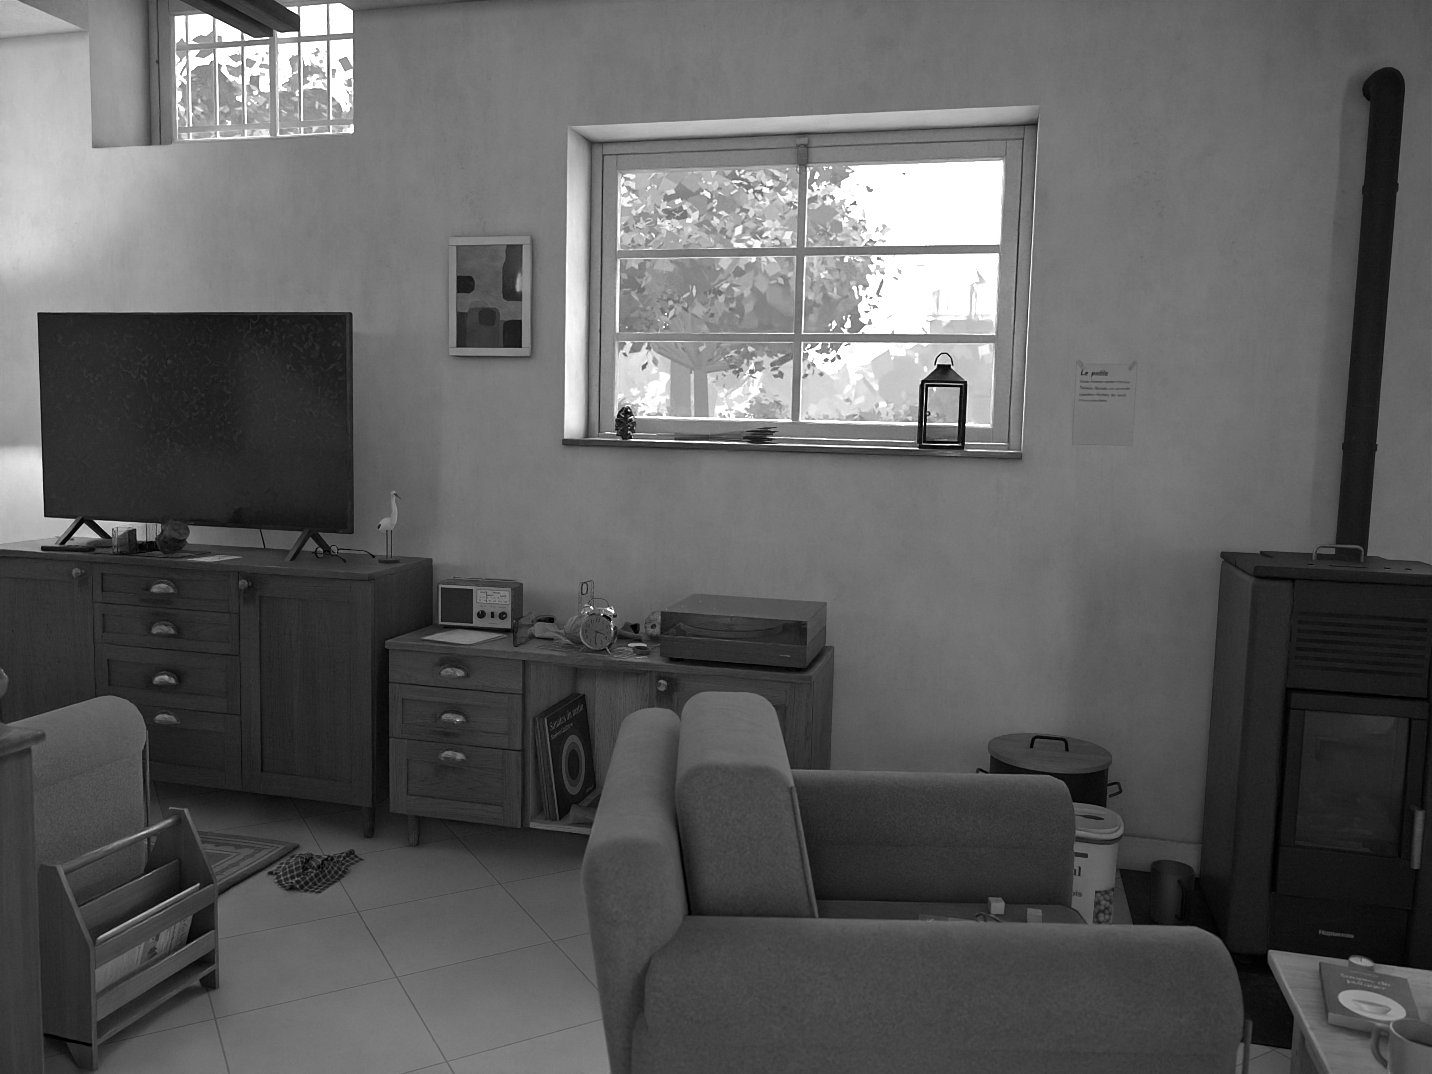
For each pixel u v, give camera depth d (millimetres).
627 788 1735
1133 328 3299
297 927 2912
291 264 3992
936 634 3524
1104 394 3334
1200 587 3314
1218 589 3302
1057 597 3421
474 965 2734
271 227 3999
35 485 4363
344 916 2982
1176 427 3293
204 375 3737
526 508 3843
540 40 3684
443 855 3410
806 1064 1485
